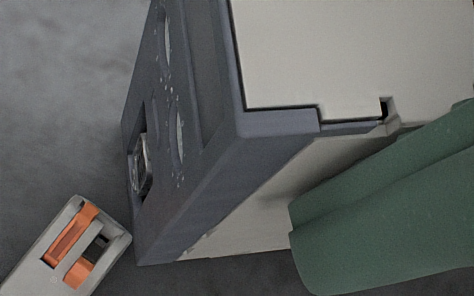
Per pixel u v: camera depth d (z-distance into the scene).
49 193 0.146
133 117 0.130
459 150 0.053
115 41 0.156
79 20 0.155
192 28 0.078
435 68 0.068
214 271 0.152
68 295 0.129
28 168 0.146
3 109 0.147
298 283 0.156
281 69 0.064
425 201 0.057
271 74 0.064
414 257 0.061
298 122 0.063
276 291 0.154
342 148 0.070
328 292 0.080
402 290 0.161
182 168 0.088
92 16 0.156
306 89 0.064
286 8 0.066
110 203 0.149
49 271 0.129
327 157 0.073
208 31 0.071
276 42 0.065
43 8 0.153
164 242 0.117
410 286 0.162
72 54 0.153
